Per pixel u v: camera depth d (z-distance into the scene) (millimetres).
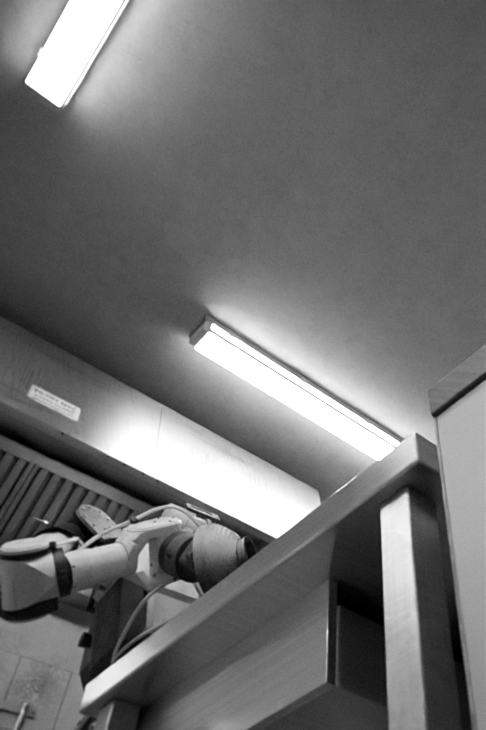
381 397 2988
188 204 2405
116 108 2199
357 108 2204
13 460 2859
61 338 2766
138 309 2681
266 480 2964
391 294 2650
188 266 2562
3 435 2944
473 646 502
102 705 963
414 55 2108
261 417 3055
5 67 2125
